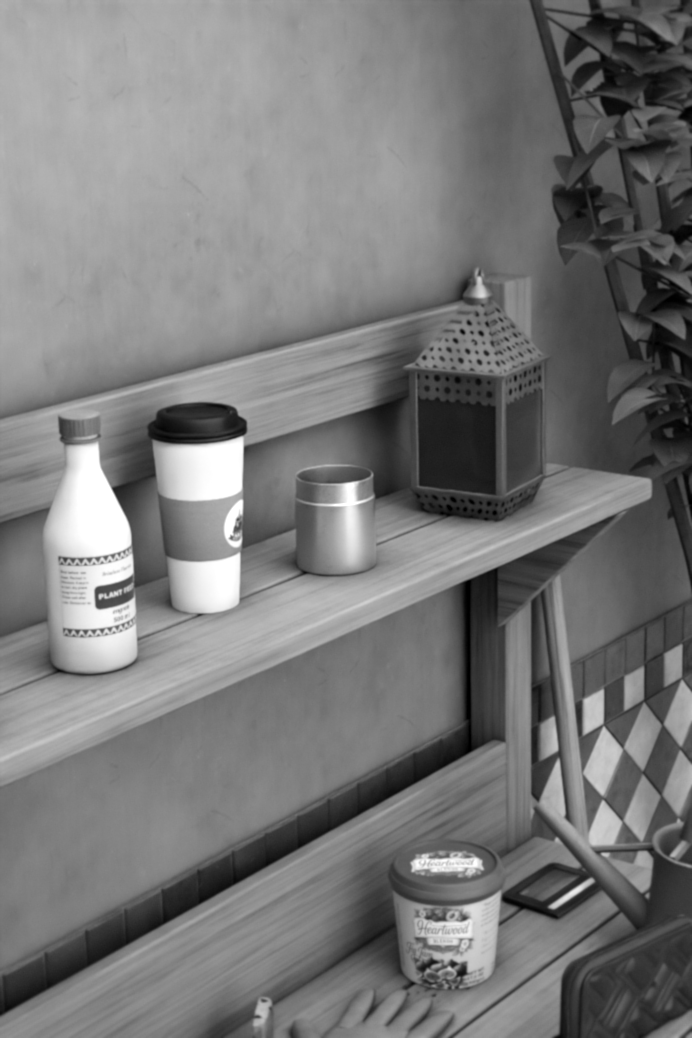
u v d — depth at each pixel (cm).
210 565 168.5
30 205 162.5
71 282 167.5
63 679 155.1
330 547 178.3
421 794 210.3
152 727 183.9
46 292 165.4
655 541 255.7
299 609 170.3
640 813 262.2
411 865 197.1
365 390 197.1
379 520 196.2
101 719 147.5
